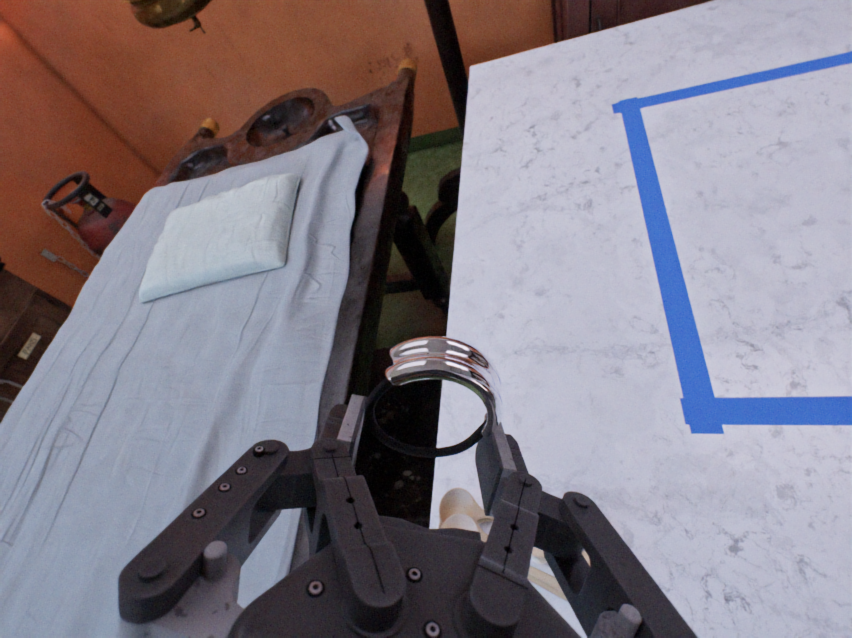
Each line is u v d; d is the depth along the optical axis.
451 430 0.521
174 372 0.832
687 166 0.625
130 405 0.823
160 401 0.796
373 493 1.176
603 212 0.628
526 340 0.555
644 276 0.552
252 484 0.122
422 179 2.273
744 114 0.645
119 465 0.748
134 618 0.088
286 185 0.998
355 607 0.090
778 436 0.415
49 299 1.718
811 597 0.349
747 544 0.379
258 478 0.125
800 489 0.388
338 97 2.195
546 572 0.414
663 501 0.416
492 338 0.572
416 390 1.307
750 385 0.446
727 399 0.446
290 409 0.699
